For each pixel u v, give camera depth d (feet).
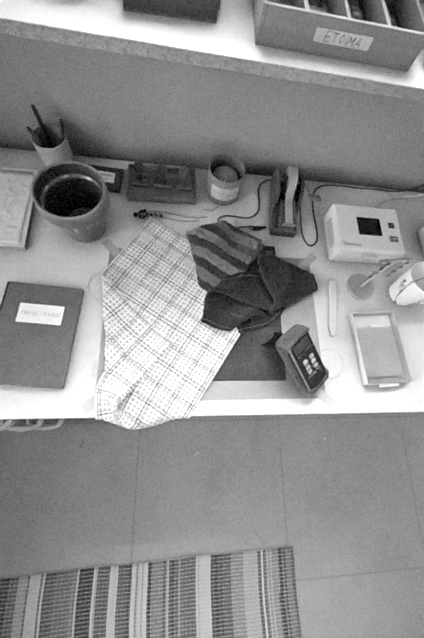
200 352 2.234
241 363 2.268
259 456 4.388
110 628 3.545
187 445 4.283
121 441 4.169
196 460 4.243
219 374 2.216
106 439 4.148
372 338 2.421
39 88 2.124
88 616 3.547
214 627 3.699
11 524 3.705
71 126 2.399
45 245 2.313
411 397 2.403
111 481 4.007
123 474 4.052
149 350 2.165
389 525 4.379
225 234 2.443
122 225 2.466
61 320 2.114
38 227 2.349
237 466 4.302
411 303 2.556
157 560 3.824
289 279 2.471
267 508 4.198
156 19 1.335
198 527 4.002
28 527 3.722
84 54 1.934
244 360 2.278
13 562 3.599
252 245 2.435
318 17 1.297
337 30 1.341
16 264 2.234
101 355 2.131
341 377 2.362
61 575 3.623
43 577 3.591
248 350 2.307
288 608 3.875
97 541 3.787
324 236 2.750
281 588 3.929
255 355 2.304
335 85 1.463
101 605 3.596
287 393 2.256
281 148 2.631
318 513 4.280
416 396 2.412
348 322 2.519
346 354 2.428
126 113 2.307
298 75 1.418
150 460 4.153
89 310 2.215
